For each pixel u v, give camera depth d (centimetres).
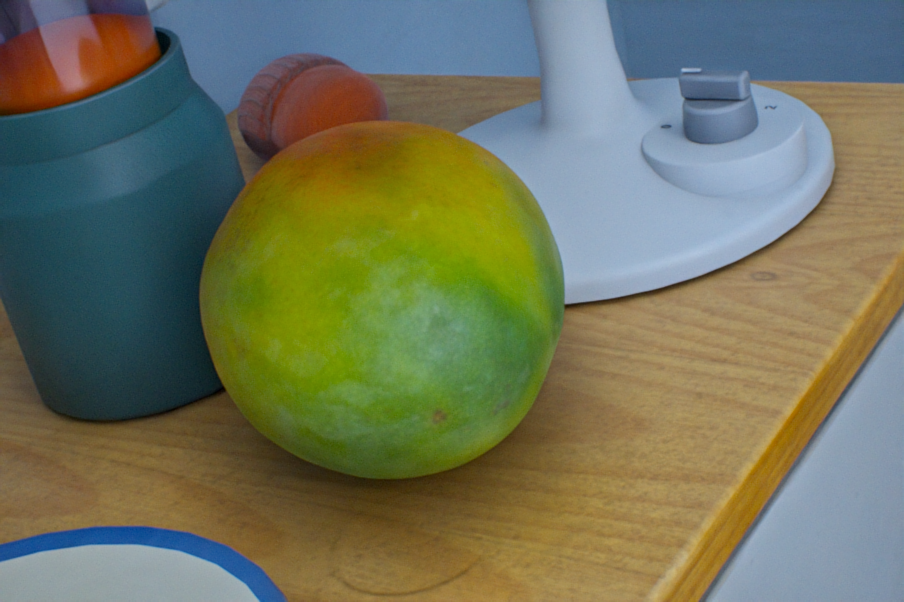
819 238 68.0
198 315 65.8
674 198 68.9
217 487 61.3
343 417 52.1
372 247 52.5
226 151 66.4
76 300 64.3
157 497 61.6
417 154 56.2
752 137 69.4
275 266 53.7
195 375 66.5
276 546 57.0
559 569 52.4
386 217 53.2
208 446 64.1
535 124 75.3
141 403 66.4
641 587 50.7
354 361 51.6
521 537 54.4
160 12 95.7
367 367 51.5
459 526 55.7
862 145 74.9
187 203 64.3
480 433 52.9
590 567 52.2
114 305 64.3
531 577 52.4
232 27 100.8
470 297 52.1
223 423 65.4
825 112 79.0
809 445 61.0
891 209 68.8
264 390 53.7
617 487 55.7
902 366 68.1
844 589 64.9
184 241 64.5
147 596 54.0
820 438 61.5
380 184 54.4
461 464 55.2
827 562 63.1
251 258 54.6
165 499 61.3
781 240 68.6
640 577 51.2
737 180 68.2
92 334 65.0
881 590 68.5
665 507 54.1
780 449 56.9
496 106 89.2
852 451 64.3
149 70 63.1
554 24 70.7
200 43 98.6
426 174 55.1
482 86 92.4
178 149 63.9
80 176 62.3
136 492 62.2
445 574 53.5
